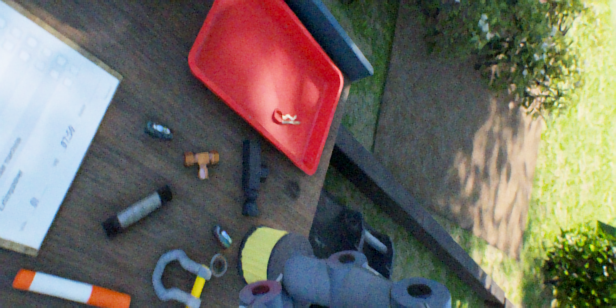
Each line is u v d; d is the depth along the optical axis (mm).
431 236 2349
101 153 471
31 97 418
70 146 443
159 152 523
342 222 1398
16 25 411
